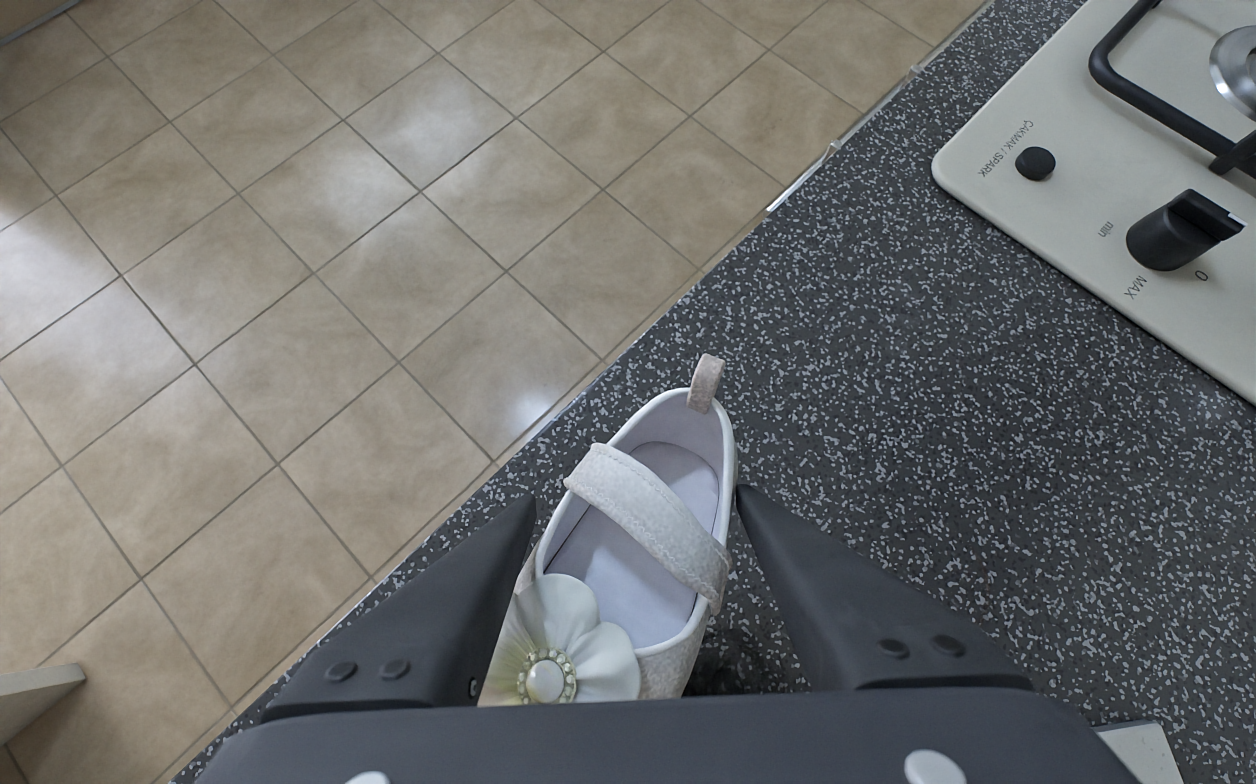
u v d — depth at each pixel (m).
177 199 1.435
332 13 1.639
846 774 0.061
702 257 1.374
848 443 0.308
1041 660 0.273
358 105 1.530
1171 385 0.317
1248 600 0.281
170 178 1.456
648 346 0.327
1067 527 0.293
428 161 1.469
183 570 1.147
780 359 0.324
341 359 1.293
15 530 1.174
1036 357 0.323
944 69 0.392
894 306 0.334
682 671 0.142
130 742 1.049
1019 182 0.353
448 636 0.096
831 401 0.315
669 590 0.172
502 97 1.536
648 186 1.441
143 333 1.316
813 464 0.304
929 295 0.336
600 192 1.437
